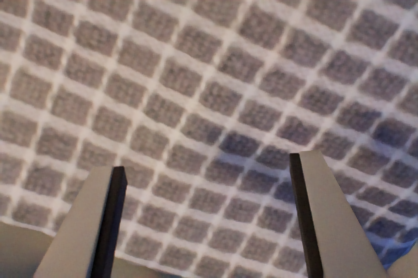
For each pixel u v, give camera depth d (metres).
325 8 0.133
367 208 0.182
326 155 0.164
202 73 0.148
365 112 0.153
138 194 0.174
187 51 0.144
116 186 0.113
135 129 0.162
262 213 0.182
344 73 0.145
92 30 0.145
